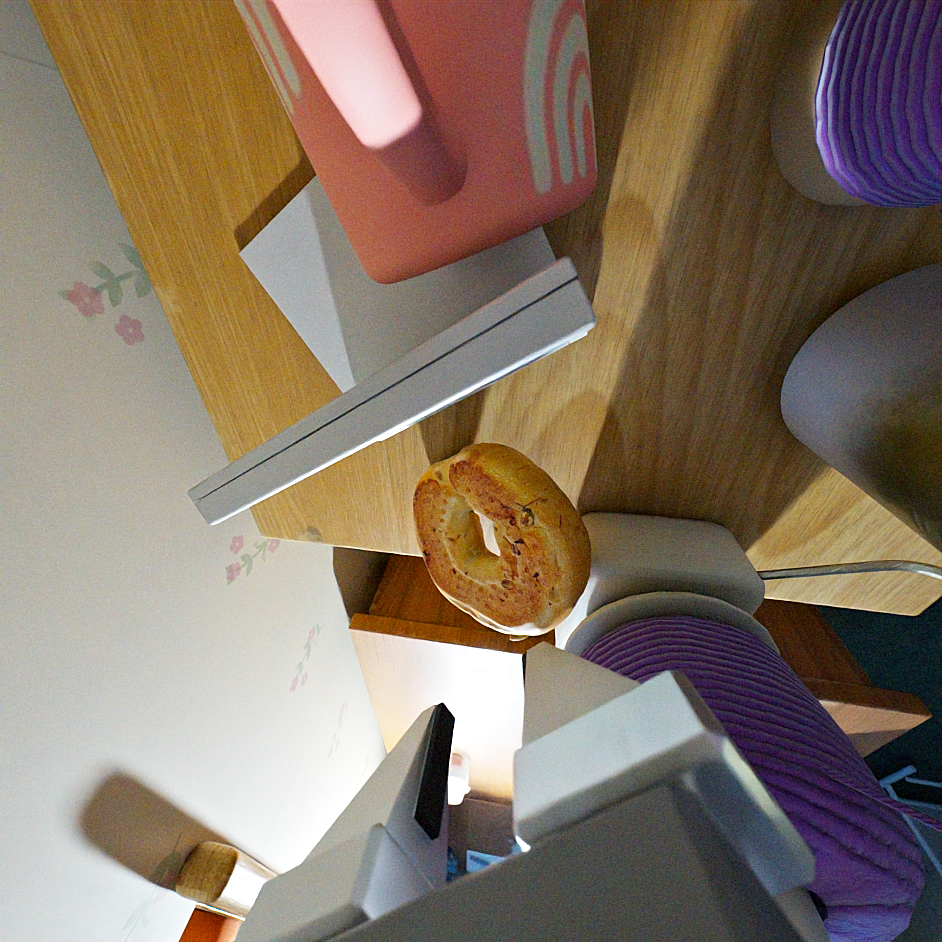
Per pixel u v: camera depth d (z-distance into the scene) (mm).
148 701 204
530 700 65
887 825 90
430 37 59
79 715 170
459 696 476
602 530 180
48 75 140
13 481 140
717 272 129
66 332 153
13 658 144
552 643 406
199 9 112
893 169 83
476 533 175
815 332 124
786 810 90
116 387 174
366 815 64
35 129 138
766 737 100
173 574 213
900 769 1803
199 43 116
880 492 102
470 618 445
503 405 170
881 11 72
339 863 55
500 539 155
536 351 60
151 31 117
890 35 71
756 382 148
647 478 180
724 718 105
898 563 134
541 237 128
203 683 242
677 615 150
